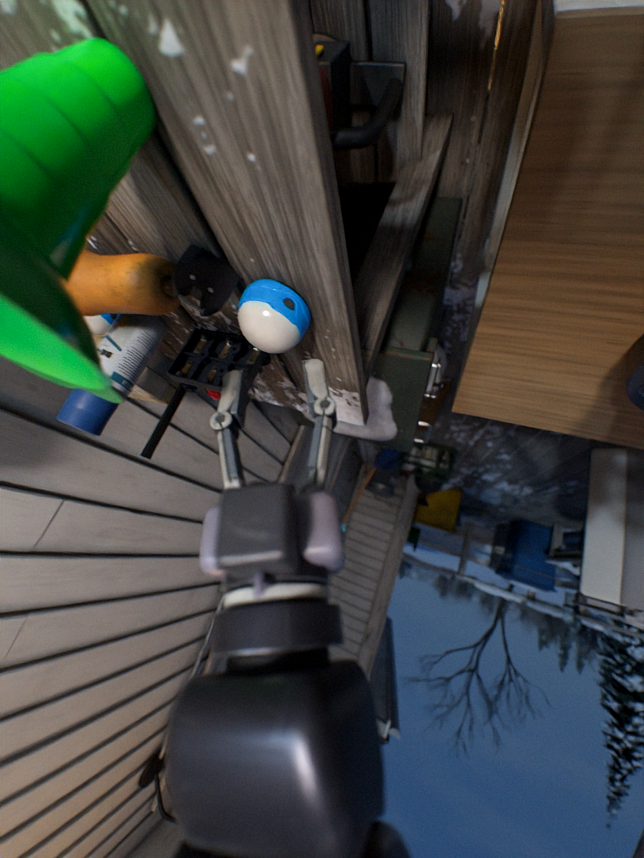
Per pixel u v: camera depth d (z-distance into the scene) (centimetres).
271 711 6.7
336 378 31.4
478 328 42.2
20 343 14.5
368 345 39.5
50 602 50.8
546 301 34.3
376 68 42.5
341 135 38.2
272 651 7.9
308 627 8.5
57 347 14.3
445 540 483.0
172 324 33.0
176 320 31.7
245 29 9.1
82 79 9.4
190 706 7.5
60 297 8.7
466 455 232.8
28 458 42.6
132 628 71.6
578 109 18.9
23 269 7.3
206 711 7.2
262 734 6.5
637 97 16.9
